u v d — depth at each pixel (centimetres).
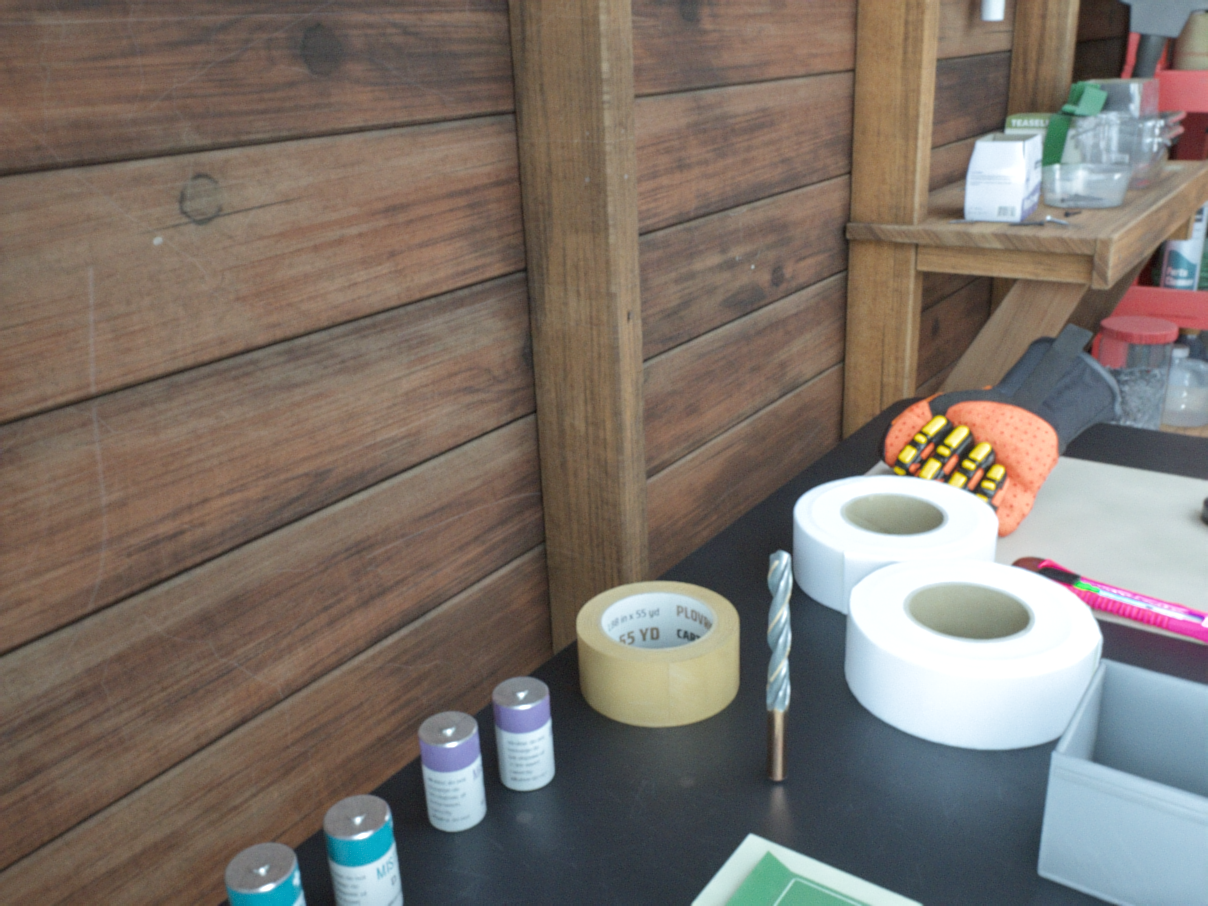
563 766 66.9
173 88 60.4
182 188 62.0
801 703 72.0
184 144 61.6
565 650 79.7
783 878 56.9
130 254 60.1
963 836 59.5
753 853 59.0
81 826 64.1
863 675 70.7
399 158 75.0
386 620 82.0
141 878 67.9
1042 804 61.7
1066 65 177.3
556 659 78.6
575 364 87.9
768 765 64.4
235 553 69.7
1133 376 177.8
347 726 80.5
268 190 66.8
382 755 84.2
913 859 58.1
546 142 82.7
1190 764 60.2
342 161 71.0
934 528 88.1
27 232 55.4
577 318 86.3
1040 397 94.3
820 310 136.8
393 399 78.5
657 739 69.1
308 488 73.4
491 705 73.5
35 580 58.9
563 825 61.9
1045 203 144.7
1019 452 92.5
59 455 58.8
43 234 56.0
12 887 60.9
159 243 61.4
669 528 114.8
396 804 64.3
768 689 62.8
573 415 89.8
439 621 87.0
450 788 60.7
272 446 70.4
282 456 71.2
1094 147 169.0
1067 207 140.9
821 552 82.9
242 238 65.8
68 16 55.1
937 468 92.7
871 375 143.7
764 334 125.2
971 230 128.6
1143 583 84.8
